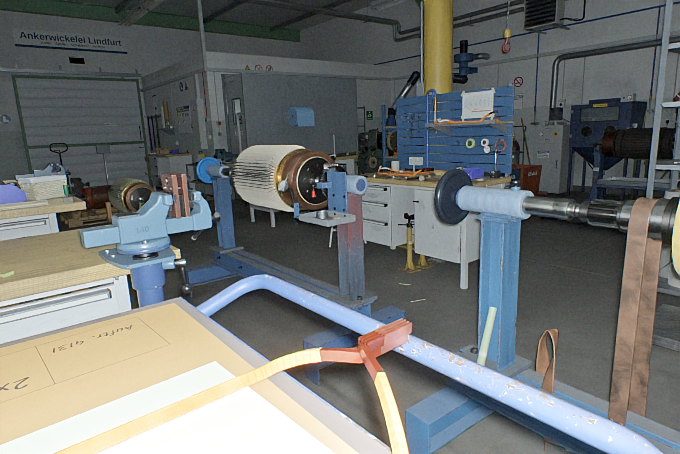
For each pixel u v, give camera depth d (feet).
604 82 23.865
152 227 4.291
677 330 7.908
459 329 8.896
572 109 23.341
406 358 7.861
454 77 29.233
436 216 11.285
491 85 28.966
